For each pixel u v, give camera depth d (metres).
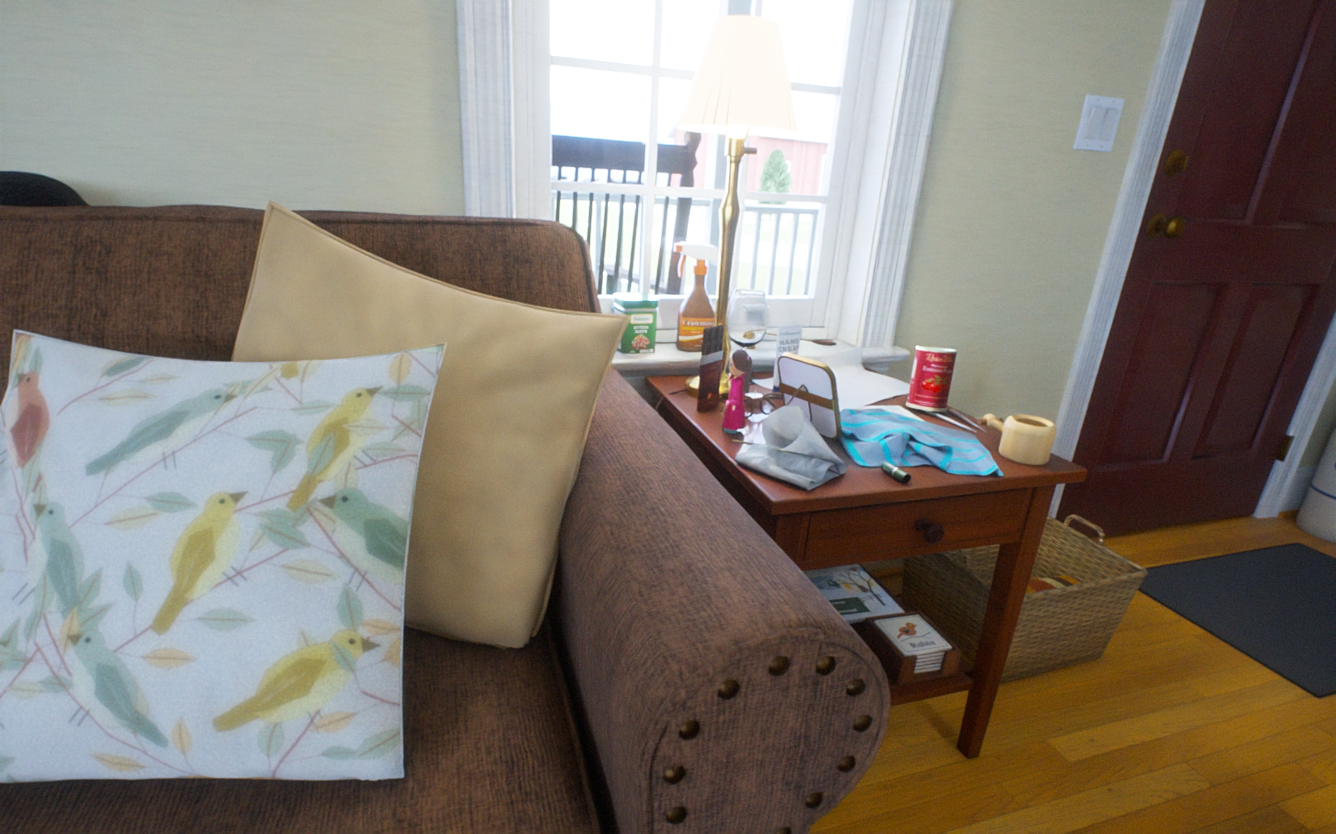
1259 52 1.655
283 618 0.570
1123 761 1.270
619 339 0.874
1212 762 1.279
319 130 1.118
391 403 0.664
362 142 1.142
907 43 1.363
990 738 1.308
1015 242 1.620
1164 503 2.148
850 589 1.431
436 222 0.940
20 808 0.572
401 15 1.099
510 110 1.184
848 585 1.445
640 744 0.513
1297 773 1.264
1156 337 1.885
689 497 0.715
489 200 1.222
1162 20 1.534
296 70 1.081
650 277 1.466
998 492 1.043
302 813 0.591
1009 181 1.556
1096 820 1.145
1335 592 1.873
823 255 1.569
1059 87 1.512
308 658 0.573
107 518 0.567
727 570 0.586
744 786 0.551
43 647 0.544
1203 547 2.095
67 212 0.822
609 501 0.745
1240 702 1.440
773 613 0.526
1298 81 1.723
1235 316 1.949
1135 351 1.889
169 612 0.551
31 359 0.663
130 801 0.592
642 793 0.517
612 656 0.594
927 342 1.643
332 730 0.579
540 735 0.677
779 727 0.539
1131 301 1.804
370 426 0.646
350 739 0.585
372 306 0.770
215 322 0.818
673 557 0.619
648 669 0.536
